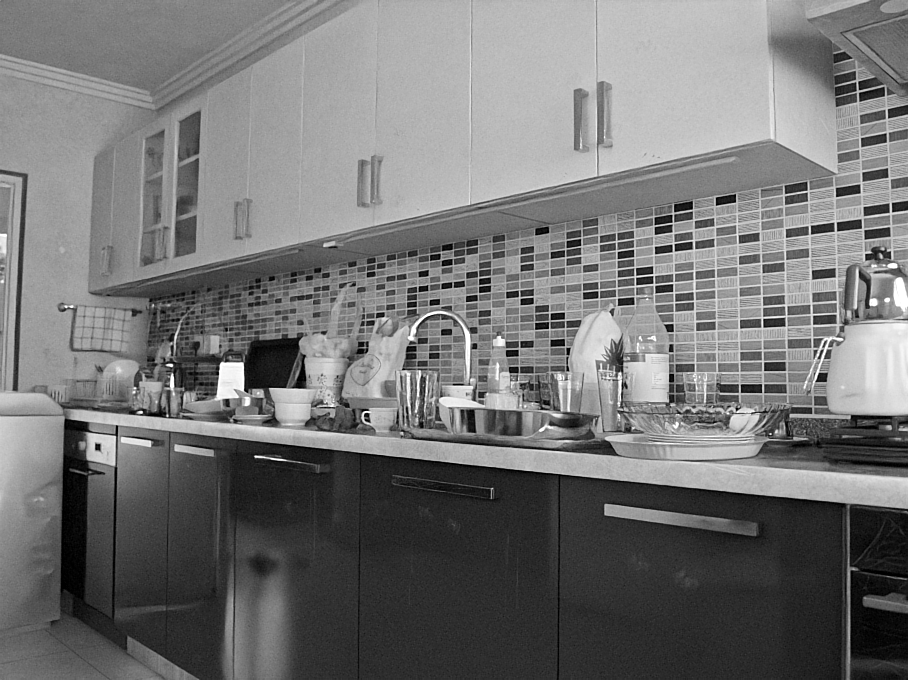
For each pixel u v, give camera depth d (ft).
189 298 12.929
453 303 8.389
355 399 8.580
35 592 10.295
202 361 10.910
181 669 8.541
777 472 3.654
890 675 3.223
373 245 8.691
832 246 5.579
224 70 12.435
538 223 7.440
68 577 10.805
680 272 6.461
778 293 5.854
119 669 9.048
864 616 3.315
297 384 10.474
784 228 5.842
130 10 10.922
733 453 4.148
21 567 10.174
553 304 7.411
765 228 5.950
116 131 13.816
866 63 4.743
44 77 12.903
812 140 5.272
